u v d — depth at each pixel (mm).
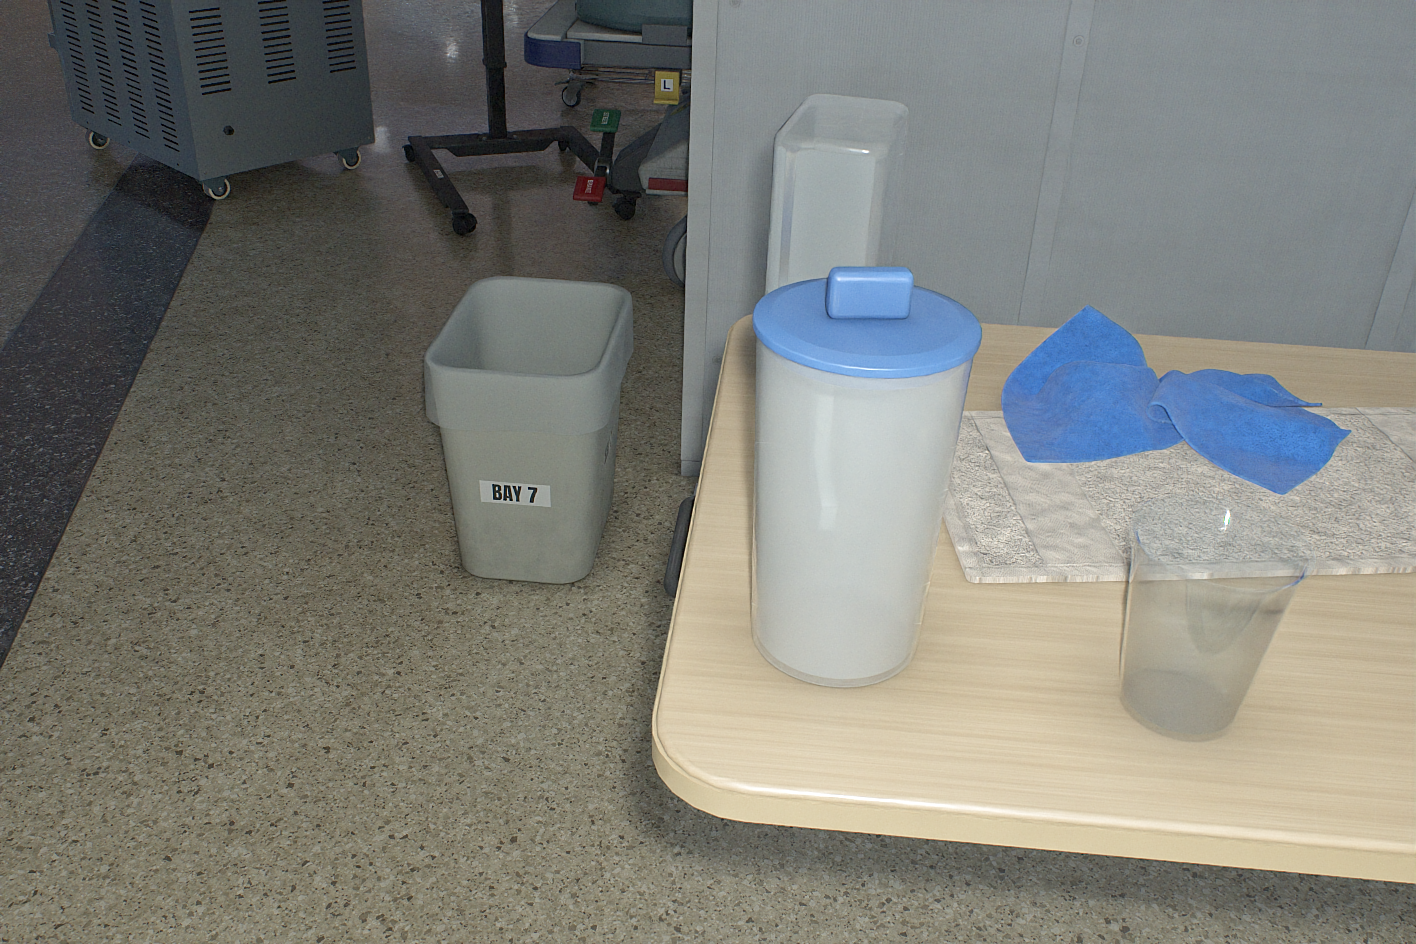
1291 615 674
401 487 2357
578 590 2103
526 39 2864
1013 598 678
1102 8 1963
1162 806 551
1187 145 2053
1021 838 549
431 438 2518
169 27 3353
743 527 727
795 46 2031
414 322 2984
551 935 1510
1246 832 541
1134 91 2019
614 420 2204
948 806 548
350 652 1944
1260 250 2126
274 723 1804
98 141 3992
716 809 559
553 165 4045
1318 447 801
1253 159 2055
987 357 935
